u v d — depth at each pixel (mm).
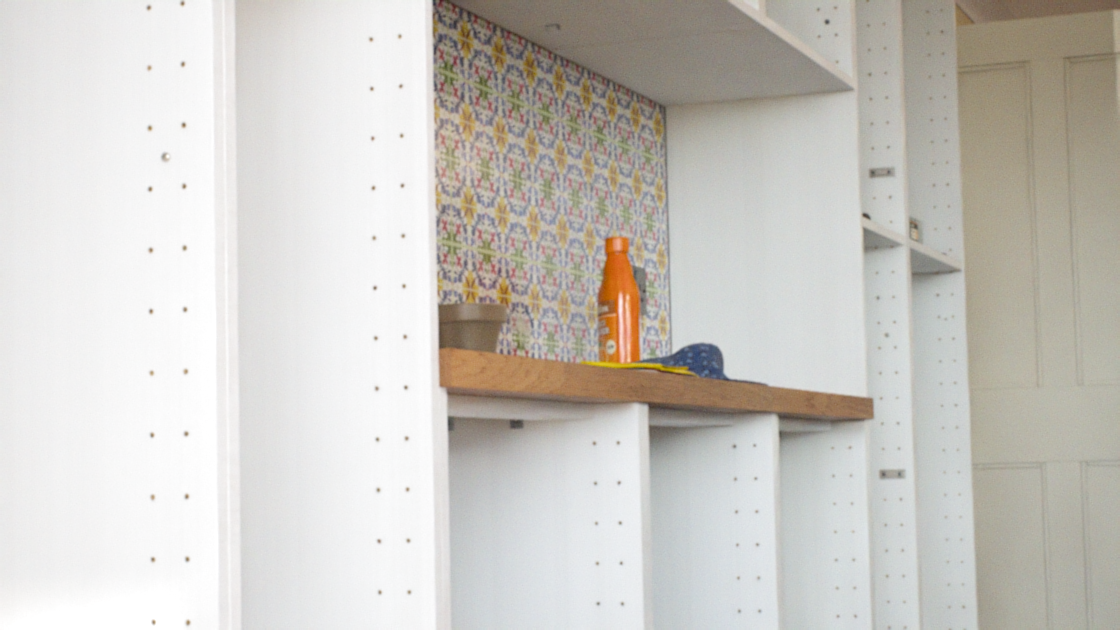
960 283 4645
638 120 3744
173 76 1677
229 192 1679
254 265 2098
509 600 2621
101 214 1694
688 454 3176
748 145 3819
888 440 4075
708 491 3160
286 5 2103
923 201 4688
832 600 3690
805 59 3469
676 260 3857
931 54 4702
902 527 4054
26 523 1702
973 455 5565
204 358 1650
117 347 1681
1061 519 5473
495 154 3125
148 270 1674
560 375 2298
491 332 2705
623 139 3664
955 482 4621
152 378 1667
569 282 3385
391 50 2056
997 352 5572
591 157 3509
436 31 2948
